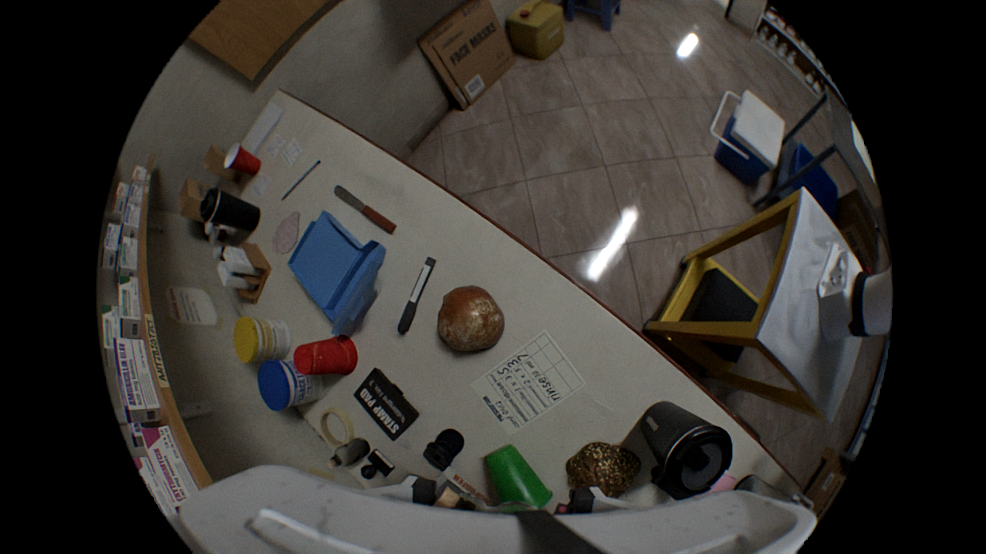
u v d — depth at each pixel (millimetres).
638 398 408
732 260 1155
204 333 469
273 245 591
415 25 936
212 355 451
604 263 1298
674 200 1245
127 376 126
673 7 1287
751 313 848
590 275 1307
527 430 439
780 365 382
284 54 617
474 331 412
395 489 110
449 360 475
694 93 1242
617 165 1319
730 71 1180
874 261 505
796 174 725
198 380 370
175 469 125
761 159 911
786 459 932
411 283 501
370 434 496
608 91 1356
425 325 489
